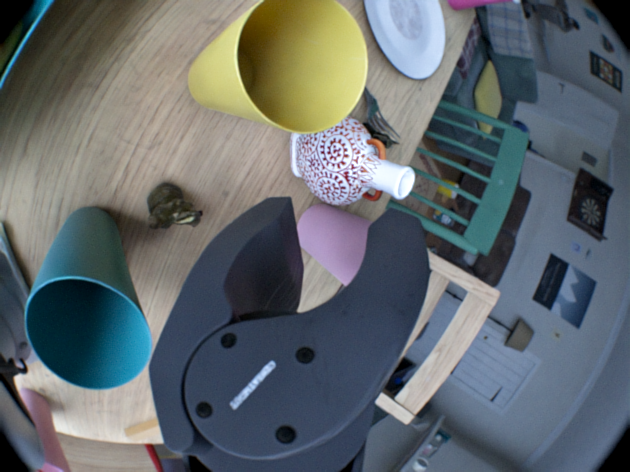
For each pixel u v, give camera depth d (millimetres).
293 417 55
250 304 112
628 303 1061
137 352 113
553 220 2203
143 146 162
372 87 278
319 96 142
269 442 50
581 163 2597
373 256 93
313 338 71
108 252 108
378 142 187
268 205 132
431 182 1067
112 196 159
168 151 177
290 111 148
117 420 221
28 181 99
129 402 229
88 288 146
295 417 55
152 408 258
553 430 1317
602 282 1536
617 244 1427
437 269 613
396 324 72
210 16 141
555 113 2166
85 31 79
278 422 54
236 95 97
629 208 1274
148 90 144
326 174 212
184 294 86
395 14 234
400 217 118
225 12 146
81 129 121
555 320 1911
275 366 66
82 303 131
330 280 380
